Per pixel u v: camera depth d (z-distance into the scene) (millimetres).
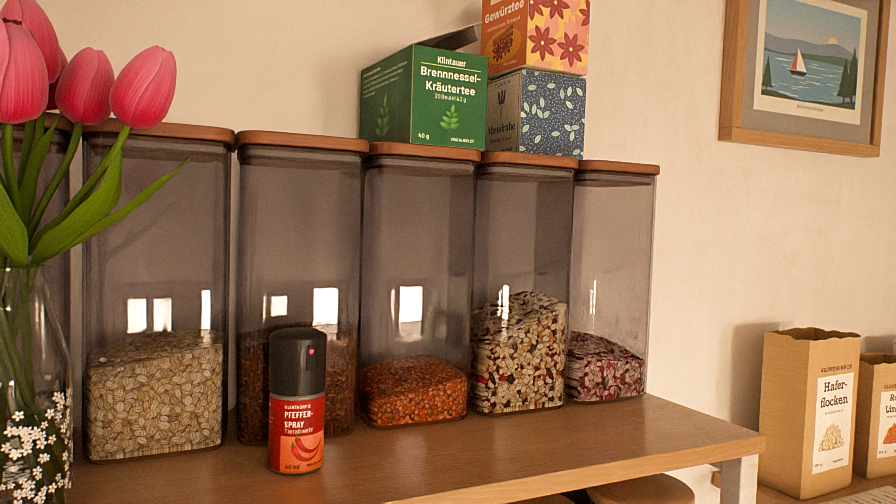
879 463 829
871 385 821
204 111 539
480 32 649
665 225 775
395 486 401
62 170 362
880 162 955
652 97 754
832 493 777
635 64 739
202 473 412
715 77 796
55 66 342
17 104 286
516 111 554
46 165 492
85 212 325
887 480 823
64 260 501
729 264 828
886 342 990
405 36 614
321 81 581
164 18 522
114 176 322
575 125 572
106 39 505
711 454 498
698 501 830
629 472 461
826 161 900
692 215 794
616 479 456
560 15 551
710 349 822
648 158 757
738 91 786
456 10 636
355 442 476
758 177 841
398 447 469
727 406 842
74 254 504
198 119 538
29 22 332
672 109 768
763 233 852
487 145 601
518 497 420
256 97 557
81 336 510
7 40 279
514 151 556
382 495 388
